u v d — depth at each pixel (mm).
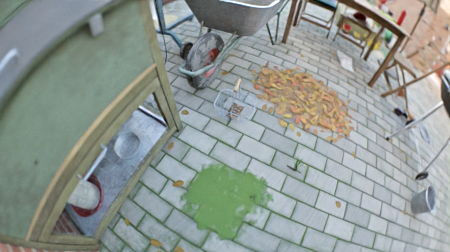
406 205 723
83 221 649
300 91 1226
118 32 383
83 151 439
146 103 1150
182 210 792
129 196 812
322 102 1182
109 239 669
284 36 1538
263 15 827
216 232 747
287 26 1434
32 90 216
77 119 379
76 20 231
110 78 438
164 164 920
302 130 1058
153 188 845
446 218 503
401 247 560
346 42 1838
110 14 326
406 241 571
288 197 840
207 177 888
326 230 728
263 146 993
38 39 185
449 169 797
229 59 1415
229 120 1089
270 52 1499
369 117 1145
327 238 702
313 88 1255
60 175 364
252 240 723
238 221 772
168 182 869
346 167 923
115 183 787
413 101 1346
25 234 207
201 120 1078
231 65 1368
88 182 696
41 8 201
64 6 229
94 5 258
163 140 896
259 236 733
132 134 914
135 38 450
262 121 1086
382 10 993
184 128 1048
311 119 1093
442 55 562
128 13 375
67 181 400
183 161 936
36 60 184
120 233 697
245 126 1063
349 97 1250
